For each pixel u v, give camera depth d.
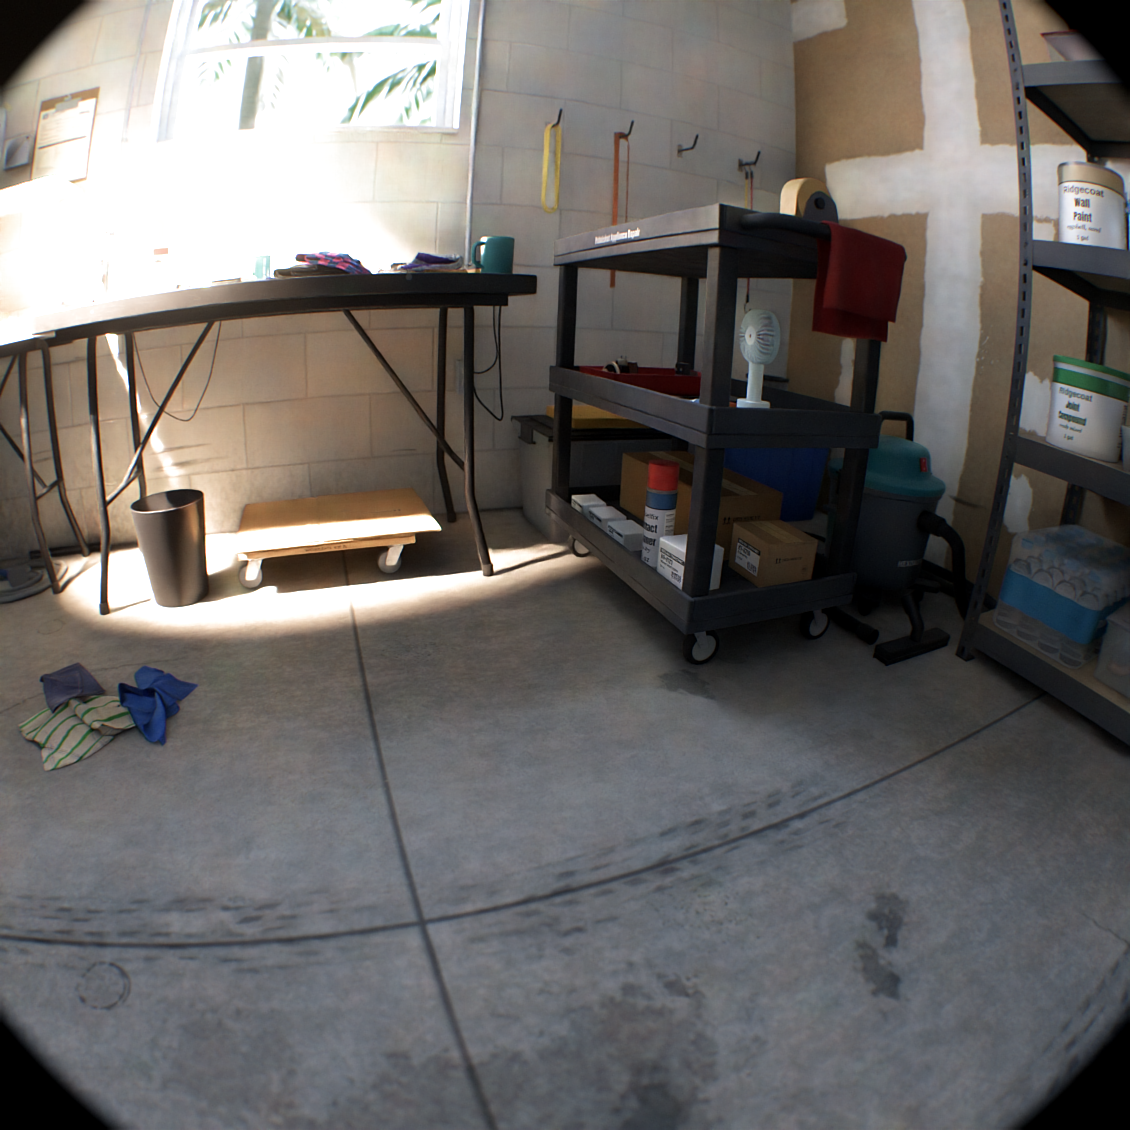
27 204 1.205
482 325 1.984
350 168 1.650
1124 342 1.101
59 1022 0.394
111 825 0.713
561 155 1.861
